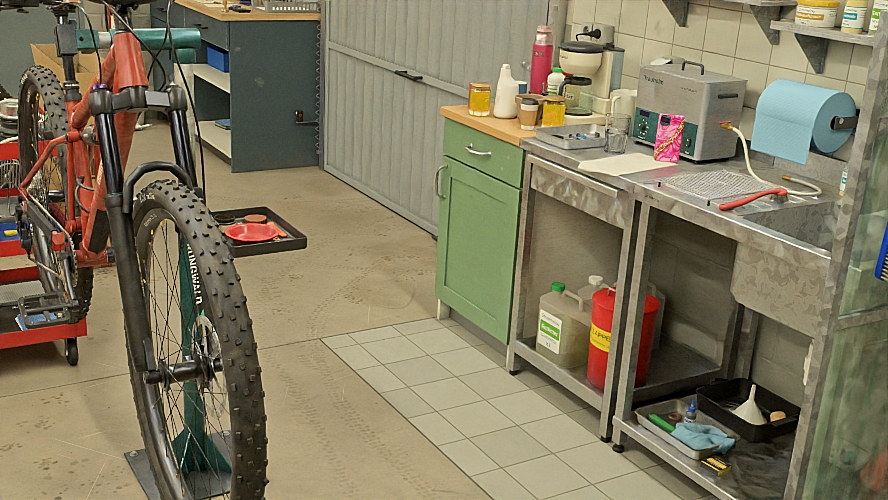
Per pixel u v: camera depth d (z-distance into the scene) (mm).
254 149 6225
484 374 3802
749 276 2767
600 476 3177
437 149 5166
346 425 3385
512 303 3757
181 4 6452
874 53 2145
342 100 6054
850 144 3101
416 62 5242
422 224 5363
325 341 3998
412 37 5244
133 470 3047
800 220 2933
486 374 3803
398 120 5489
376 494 3012
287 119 6273
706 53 3552
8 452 3121
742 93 3293
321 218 5465
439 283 4181
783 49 3269
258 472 1677
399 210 5565
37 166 2688
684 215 2882
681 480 3183
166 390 1933
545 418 3511
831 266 2305
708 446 3082
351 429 3362
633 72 3882
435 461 3203
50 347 3814
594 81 3787
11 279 4051
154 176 6039
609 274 3967
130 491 2959
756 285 2750
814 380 2388
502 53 4571
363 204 5749
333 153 6261
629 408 3273
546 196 3676
